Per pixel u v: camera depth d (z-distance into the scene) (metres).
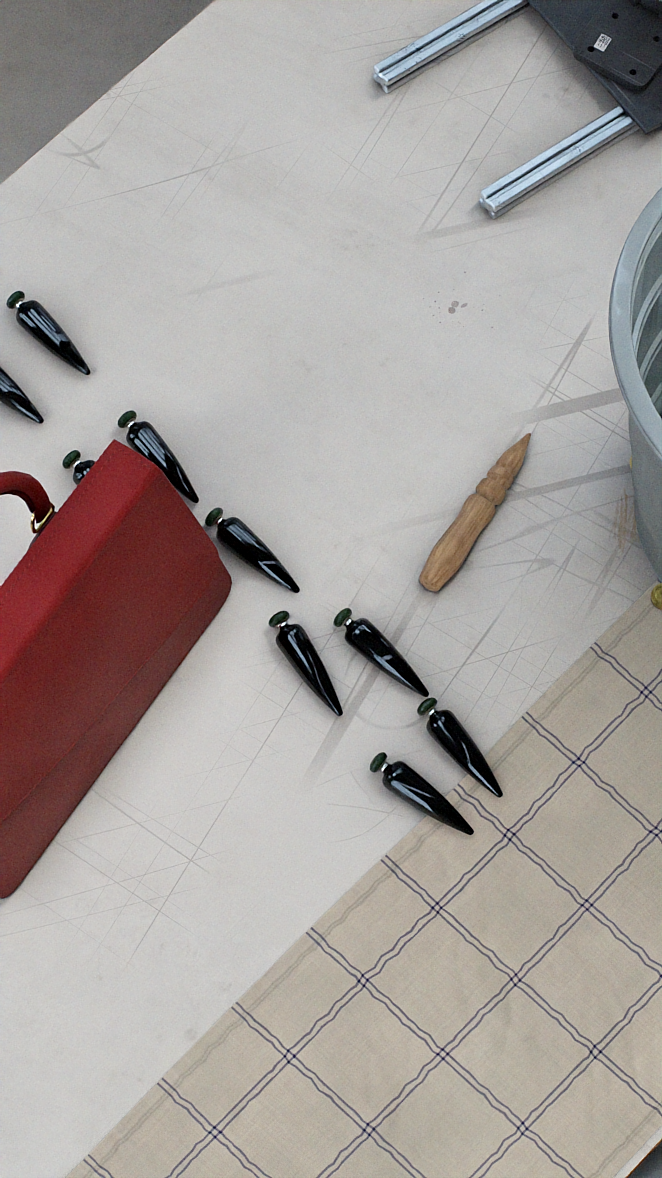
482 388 2.045
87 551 1.764
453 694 1.955
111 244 2.089
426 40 2.136
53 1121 1.838
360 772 1.933
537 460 2.023
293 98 2.139
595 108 2.137
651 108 2.107
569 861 1.908
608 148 2.123
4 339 2.058
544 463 2.022
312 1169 1.827
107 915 1.893
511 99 2.139
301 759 1.936
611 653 1.966
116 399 2.040
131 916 1.893
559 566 1.992
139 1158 1.829
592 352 2.057
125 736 1.930
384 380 2.047
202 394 2.042
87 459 2.022
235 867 1.907
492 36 2.162
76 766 1.873
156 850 1.911
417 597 1.982
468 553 1.995
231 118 2.131
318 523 2.003
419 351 2.056
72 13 3.058
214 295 2.073
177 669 1.961
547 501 2.011
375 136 2.126
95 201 2.103
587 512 2.008
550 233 2.094
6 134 2.998
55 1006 1.869
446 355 2.055
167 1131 1.836
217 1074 1.851
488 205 2.088
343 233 2.093
